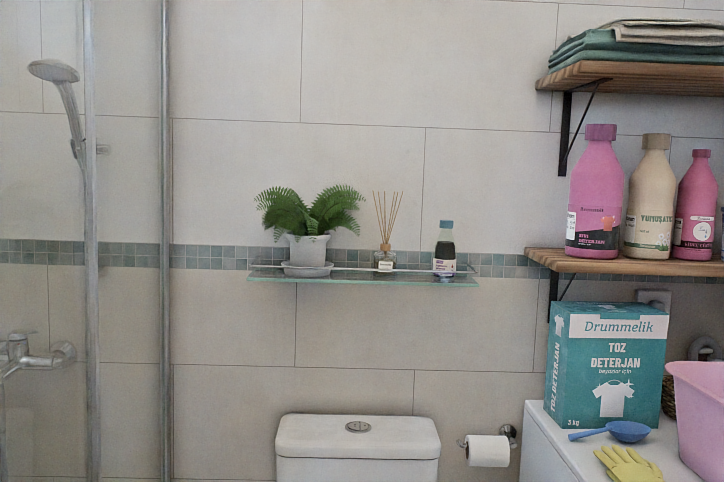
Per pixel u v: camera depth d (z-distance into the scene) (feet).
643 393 4.390
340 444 4.463
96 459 3.555
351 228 4.503
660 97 4.830
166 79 4.630
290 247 4.601
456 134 4.814
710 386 4.061
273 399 5.027
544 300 4.998
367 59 4.724
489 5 4.704
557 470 4.128
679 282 5.016
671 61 3.915
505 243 4.931
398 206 4.634
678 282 5.015
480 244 4.926
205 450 5.061
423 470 4.500
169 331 4.931
